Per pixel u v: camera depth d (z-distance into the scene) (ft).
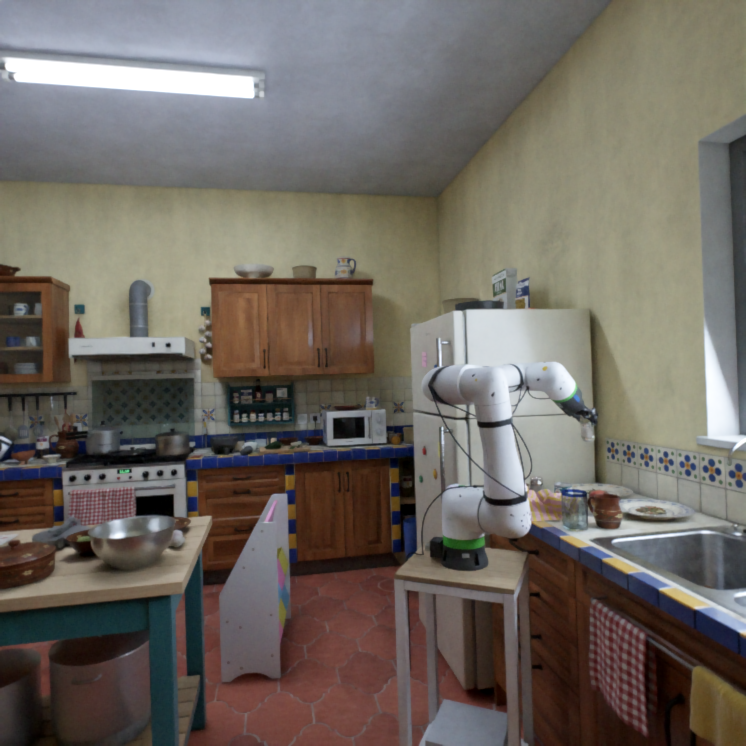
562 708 5.526
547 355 7.646
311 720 6.998
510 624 4.848
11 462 11.722
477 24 7.661
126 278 13.286
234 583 7.983
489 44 8.131
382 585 11.527
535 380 5.981
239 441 12.659
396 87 9.248
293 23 7.520
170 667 4.946
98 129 10.420
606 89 7.426
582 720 5.145
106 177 12.800
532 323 7.607
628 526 5.495
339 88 9.224
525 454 7.559
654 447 6.640
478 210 12.035
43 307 11.923
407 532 10.594
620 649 4.190
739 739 3.144
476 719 5.678
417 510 9.468
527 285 8.495
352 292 13.301
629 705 4.120
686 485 6.142
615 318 7.376
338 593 11.164
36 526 11.083
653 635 4.153
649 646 4.028
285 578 10.049
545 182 9.117
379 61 8.478
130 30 7.562
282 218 14.055
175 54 8.140
